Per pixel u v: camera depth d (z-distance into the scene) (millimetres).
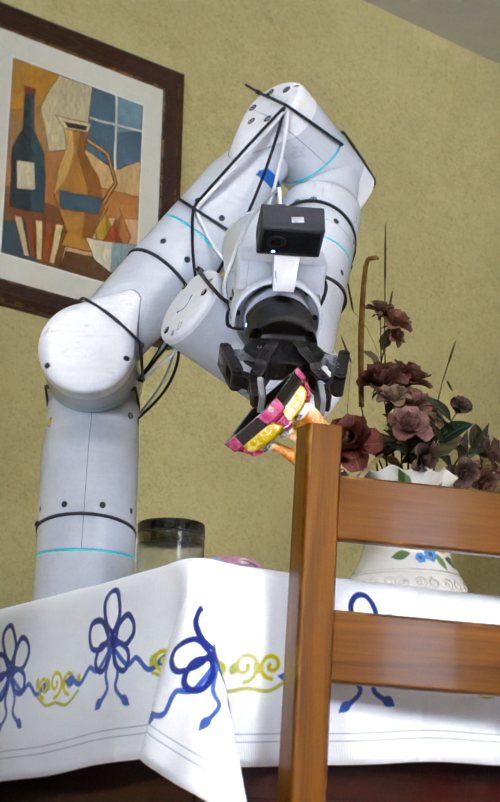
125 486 2389
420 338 4206
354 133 4175
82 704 1771
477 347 4338
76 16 3673
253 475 3781
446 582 2247
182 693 1587
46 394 2442
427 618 1757
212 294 2135
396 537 1657
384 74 4282
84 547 2343
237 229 2161
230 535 3709
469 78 4495
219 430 3739
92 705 1755
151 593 1696
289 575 1651
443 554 2281
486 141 4498
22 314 3453
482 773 1856
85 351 2340
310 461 1648
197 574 1643
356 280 4094
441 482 2303
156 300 2376
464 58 4496
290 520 3829
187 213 2403
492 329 4387
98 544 2348
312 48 4129
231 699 1650
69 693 1794
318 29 4154
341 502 1659
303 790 1597
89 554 2342
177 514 3625
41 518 2384
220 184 2411
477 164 4458
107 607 1754
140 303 2373
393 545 1659
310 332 2002
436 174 4346
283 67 4054
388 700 1719
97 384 2331
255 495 3775
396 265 4194
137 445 2435
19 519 3368
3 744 1893
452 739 1747
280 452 1870
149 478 3593
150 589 1698
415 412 2278
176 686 1593
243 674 1655
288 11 4097
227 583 1657
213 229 2398
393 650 1641
